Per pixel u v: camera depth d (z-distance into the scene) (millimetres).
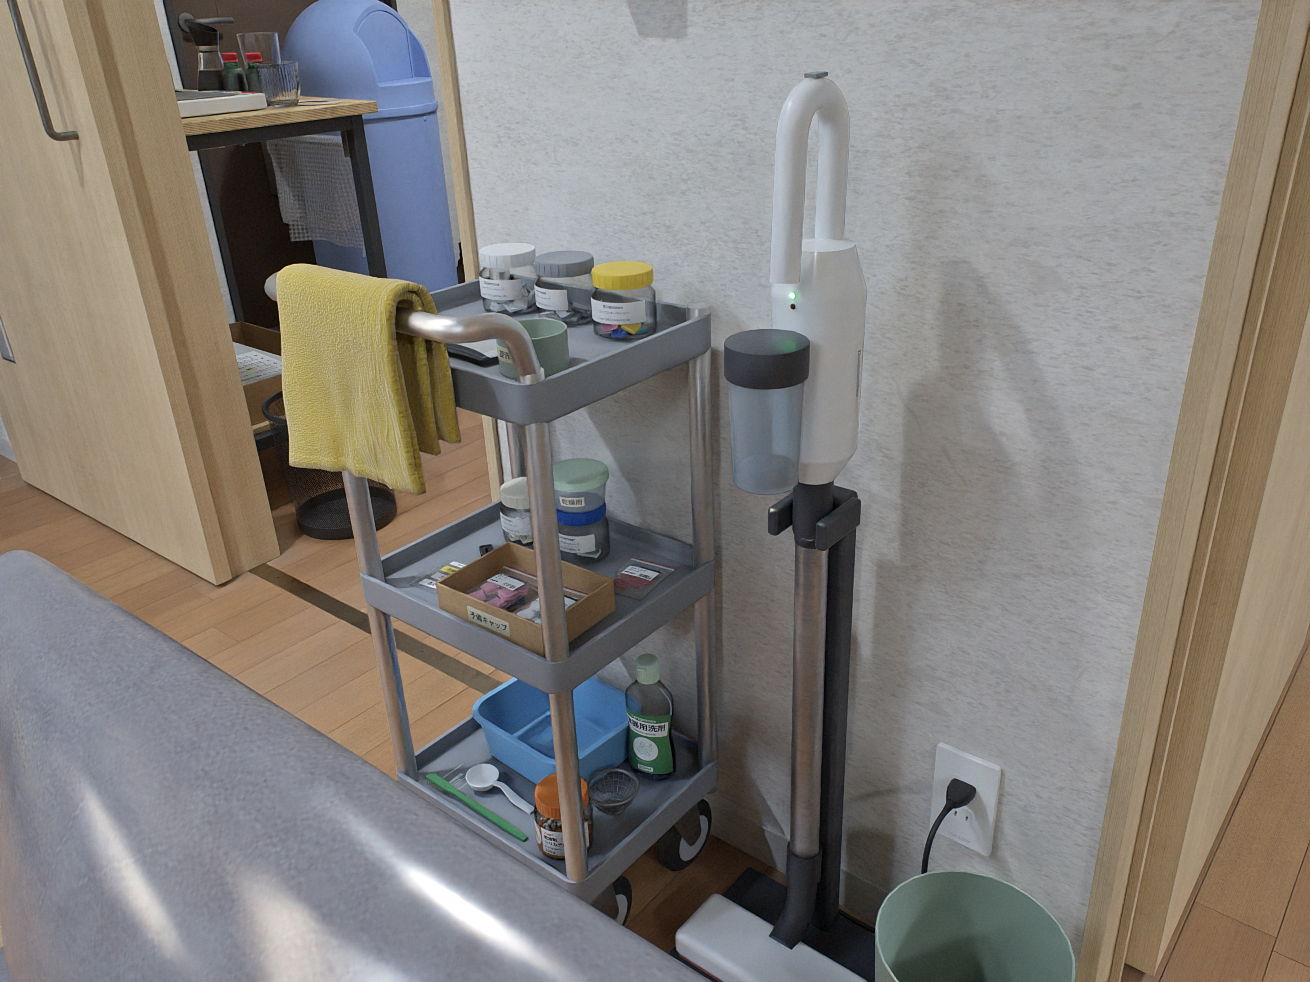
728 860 1404
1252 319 853
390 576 1239
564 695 1048
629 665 1432
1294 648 1657
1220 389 852
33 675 621
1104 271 853
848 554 1054
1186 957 1247
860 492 1083
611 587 1135
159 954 467
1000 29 837
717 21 992
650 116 1080
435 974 409
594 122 1129
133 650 602
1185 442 853
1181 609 969
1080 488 932
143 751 542
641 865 1402
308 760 509
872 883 1283
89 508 2394
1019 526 983
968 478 998
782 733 1288
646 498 1290
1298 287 872
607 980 391
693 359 1094
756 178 1027
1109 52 794
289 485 2322
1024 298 902
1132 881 1118
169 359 1913
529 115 1185
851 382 928
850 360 917
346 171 3242
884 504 1070
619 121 1107
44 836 552
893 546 1082
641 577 1206
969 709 1096
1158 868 1154
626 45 1067
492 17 1167
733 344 873
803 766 1135
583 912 421
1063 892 1105
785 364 851
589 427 1309
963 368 961
